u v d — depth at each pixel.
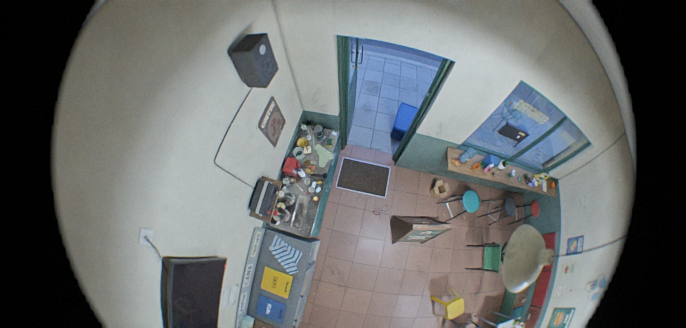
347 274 2.310
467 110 1.428
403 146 2.495
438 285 2.164
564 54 0.421
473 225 2.510
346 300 2.146
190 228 0.705
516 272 0.379
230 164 1.029
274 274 1.469
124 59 0.204
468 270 2.208
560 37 0.354
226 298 0.987
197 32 0.497
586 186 0.909
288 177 1.952
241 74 0.862
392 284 2.228
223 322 0.881
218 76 0.744
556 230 1.437
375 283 2.246
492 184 2.647
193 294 0.565
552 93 0.760
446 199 2.713
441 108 1.529
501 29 0.652
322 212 2.381
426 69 3.932
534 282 1.459
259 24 0.892
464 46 0.906
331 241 2.506
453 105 1.441
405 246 2.453
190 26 0.443
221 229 0.990
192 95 0.614
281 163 1.844
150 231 0.430
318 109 2.046
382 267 2.341
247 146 1.187
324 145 2.099
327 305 2.112
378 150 3.066
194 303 0.552
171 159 0.565
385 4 0.835
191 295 0.548
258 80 0.895
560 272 0.939
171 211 0.575
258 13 0.832
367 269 2.336
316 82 1.645
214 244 0.913
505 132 1.505
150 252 0.408
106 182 0.219
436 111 1.587
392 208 2.687
